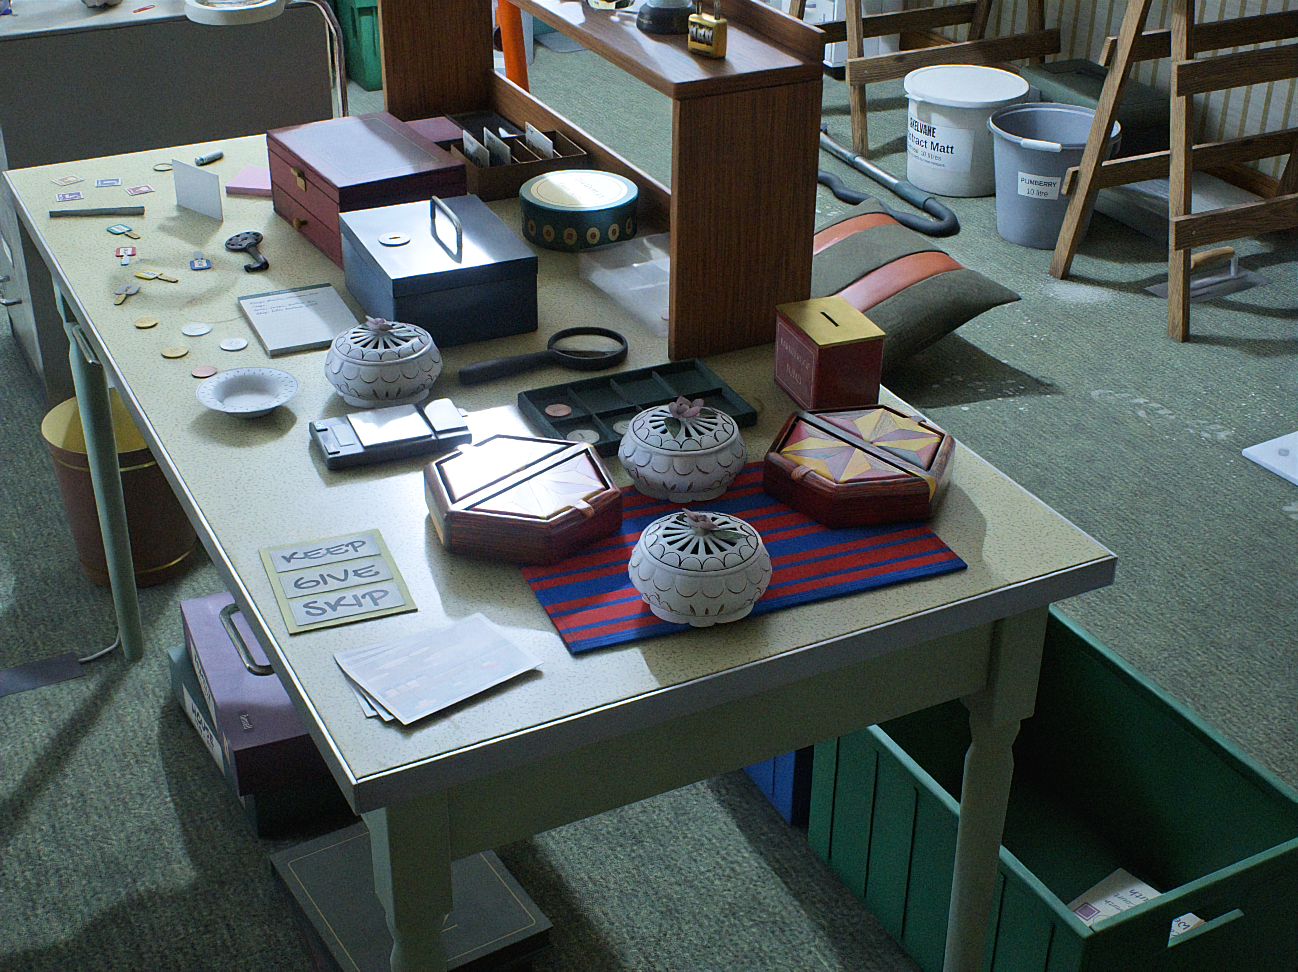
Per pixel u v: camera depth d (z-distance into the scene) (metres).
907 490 1.560
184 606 2.538
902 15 4.928
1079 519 3.067
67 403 2.848
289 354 1.873
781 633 1.435
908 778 2.054
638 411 1.751
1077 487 3.163
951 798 2.003
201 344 1.892
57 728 2.532
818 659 1.430
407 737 1.313
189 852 2.310
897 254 3.504
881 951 2.169
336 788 2.364
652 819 2.376
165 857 2.301
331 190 2.031
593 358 1.841
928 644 1.561
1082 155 3.983
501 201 2.268
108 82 3.121
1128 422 3.381
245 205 2.246
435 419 1.709
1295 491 3.159
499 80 2.530
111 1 3.141
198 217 2.209
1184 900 1.872
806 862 2.306
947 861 2.027
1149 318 3.797
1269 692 2.638
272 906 2.225
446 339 1.886
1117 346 3.674
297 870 2.185
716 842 2.338
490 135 2.305
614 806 1.472
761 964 2.148
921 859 2.077
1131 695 2.221
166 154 2.407
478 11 2.513
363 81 5.101
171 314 1.957
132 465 2.721
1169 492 3.151
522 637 1.426
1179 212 3.615
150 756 2.480
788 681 1.425
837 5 5.114
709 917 2.217
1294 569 2.935
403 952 1.441
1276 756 2.507
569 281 2.048
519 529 1.494
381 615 1.449
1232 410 3.429
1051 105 4.206
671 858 2.310
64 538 2.977
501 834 1.427
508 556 1.509
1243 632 2.774
